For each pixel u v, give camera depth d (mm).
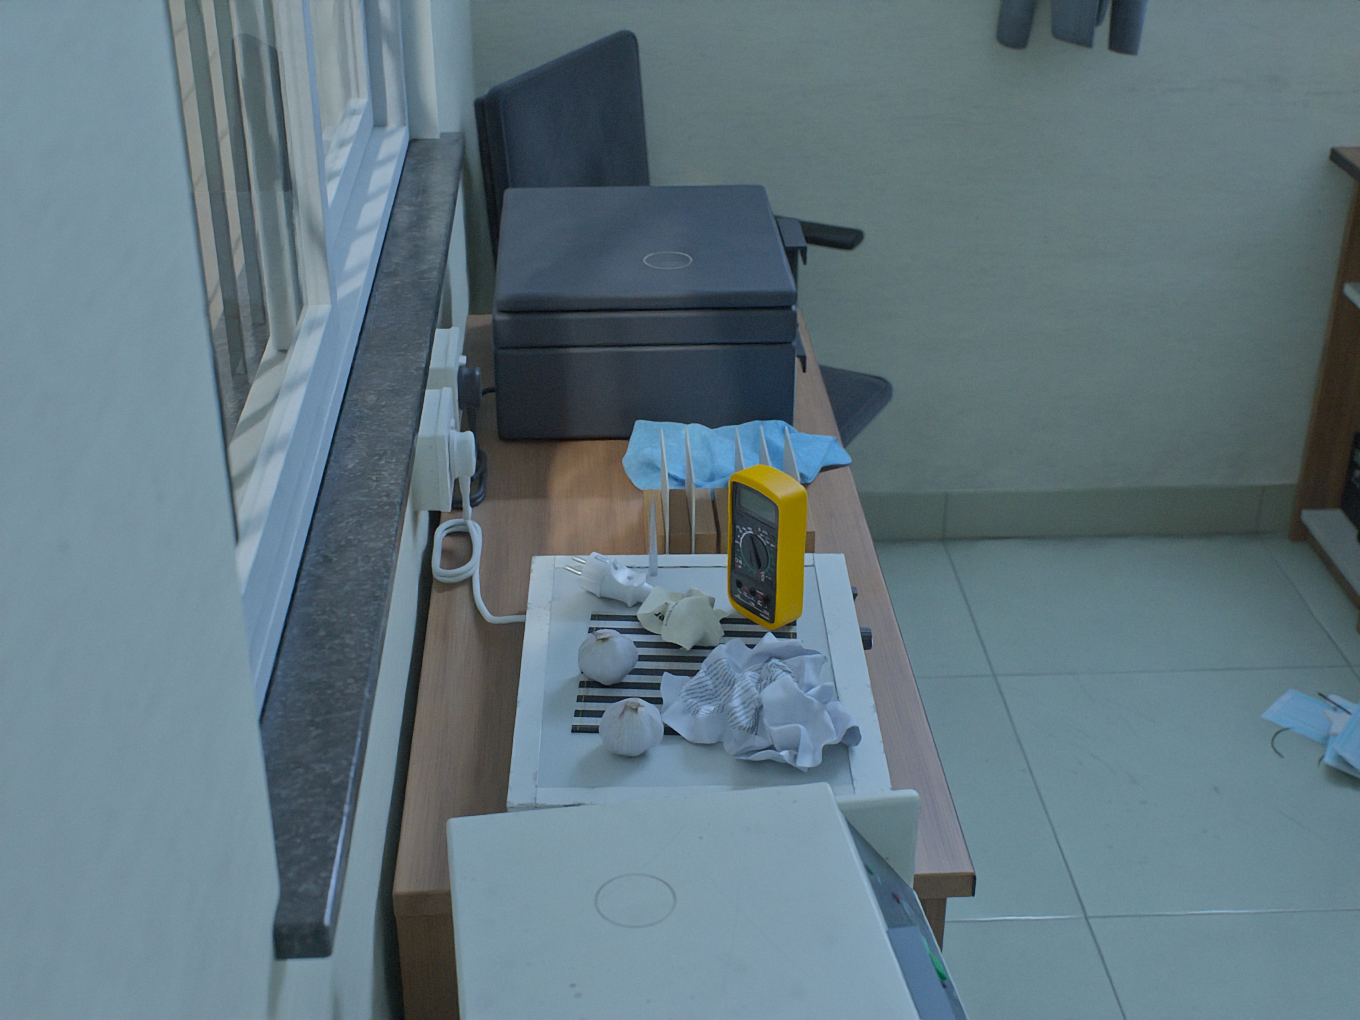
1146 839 2637
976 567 3335
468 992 1080
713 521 1842
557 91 2701
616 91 2846
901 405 3301
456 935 1126
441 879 1401
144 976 685
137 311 697
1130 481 3402
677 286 2010
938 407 3307
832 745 1471
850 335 3231
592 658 1527
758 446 2034
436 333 1957
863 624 1732
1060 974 2389
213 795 814
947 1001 1074
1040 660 3057
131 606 677
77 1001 597
